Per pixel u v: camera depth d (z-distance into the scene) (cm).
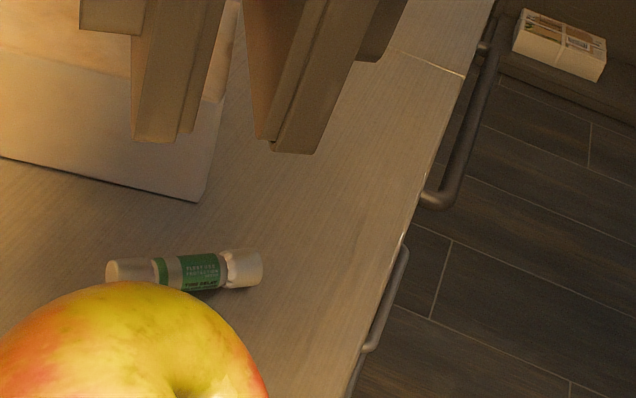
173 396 20.2
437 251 208.7
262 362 30.6
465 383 176.9
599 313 207.9
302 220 37.5
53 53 33.4
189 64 10.2
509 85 291.3
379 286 35.6
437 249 209.3
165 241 34.0
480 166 245.1
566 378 186.7
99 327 20.3
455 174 73.9
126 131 34.6
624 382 191.1
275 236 36.2
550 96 293.7
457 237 215.4
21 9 35.3
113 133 34.6
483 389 177.0
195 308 22.2
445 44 55.8
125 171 35.5
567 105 292.0
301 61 10.5
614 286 218.3
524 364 186.4
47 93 33.7
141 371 19.9
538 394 180.5
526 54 297.3
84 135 34.6
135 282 22.5
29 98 33.8
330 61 10.4
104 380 19.4
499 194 236.4
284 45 10.6
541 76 292.6
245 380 22.3
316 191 39.5
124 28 10.8
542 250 221.5
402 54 52.9
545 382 183.9
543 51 295.5
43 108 34.0
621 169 267.6
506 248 217.7
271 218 37.0
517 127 269.6
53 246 32.1
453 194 71.6
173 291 22.5
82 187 35.1
